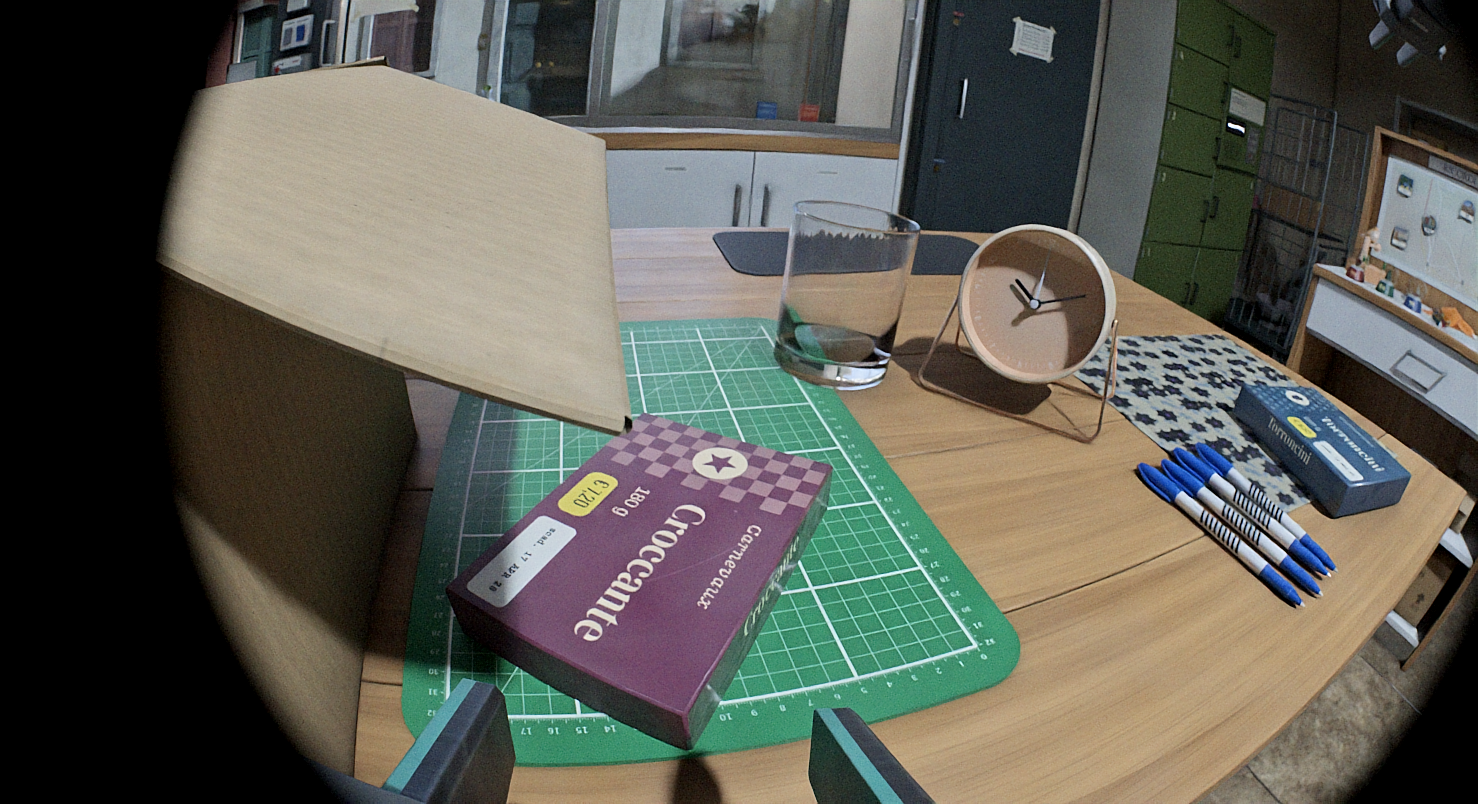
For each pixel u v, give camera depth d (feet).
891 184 6.814
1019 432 1.289
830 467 0.944
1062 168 9.181
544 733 0.517
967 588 0.840
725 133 5.967
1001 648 0.734
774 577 0.738
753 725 0.592
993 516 1.019
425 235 0.258
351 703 0.430
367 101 0.453
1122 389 1.530
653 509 0.795
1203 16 7.542
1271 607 0.790
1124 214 9.054
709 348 1.473
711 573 0.703
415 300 0.200
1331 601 0.780
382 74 0.620
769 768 0.549
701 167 6.017
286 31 3.540
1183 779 0.515
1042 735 0.607
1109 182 9.293
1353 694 3.139
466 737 0.227
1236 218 9.419
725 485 0.868
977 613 0.794
